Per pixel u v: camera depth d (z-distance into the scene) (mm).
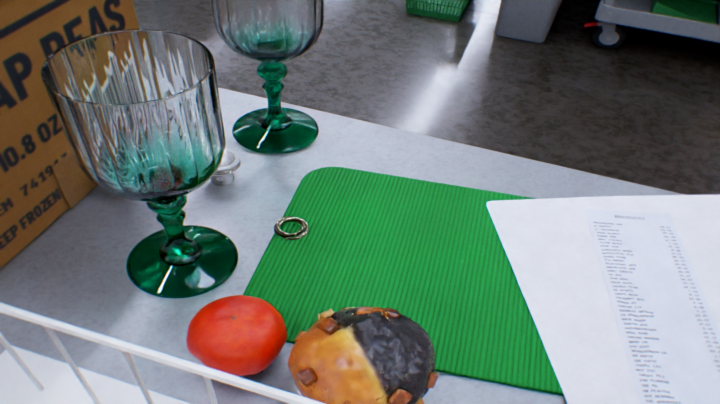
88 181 519
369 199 533
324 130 608
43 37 423
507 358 423
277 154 578
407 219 517
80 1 444
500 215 525
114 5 479
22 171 447
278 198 534
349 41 2601
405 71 2447
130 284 459
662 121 2276
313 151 583
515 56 2574
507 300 460
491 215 525
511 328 441
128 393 392
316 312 444
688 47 2701
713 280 483
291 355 368
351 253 487
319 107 2239
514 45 2642
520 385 409
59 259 473
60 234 492
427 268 479
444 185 551
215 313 387
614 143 2163
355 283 465
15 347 413
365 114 2221
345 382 345
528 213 529
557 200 543
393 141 600
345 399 342
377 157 581
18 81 415
